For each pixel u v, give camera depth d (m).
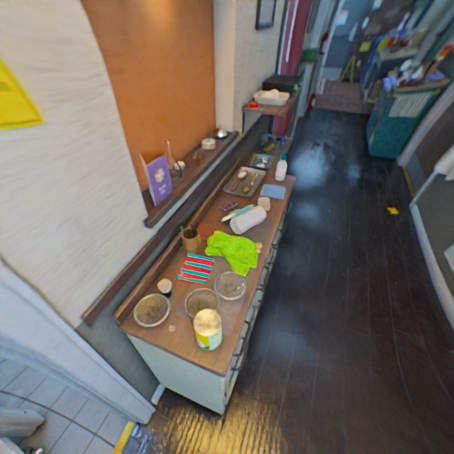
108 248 0.651
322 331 1.570
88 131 0.500
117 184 0.621
